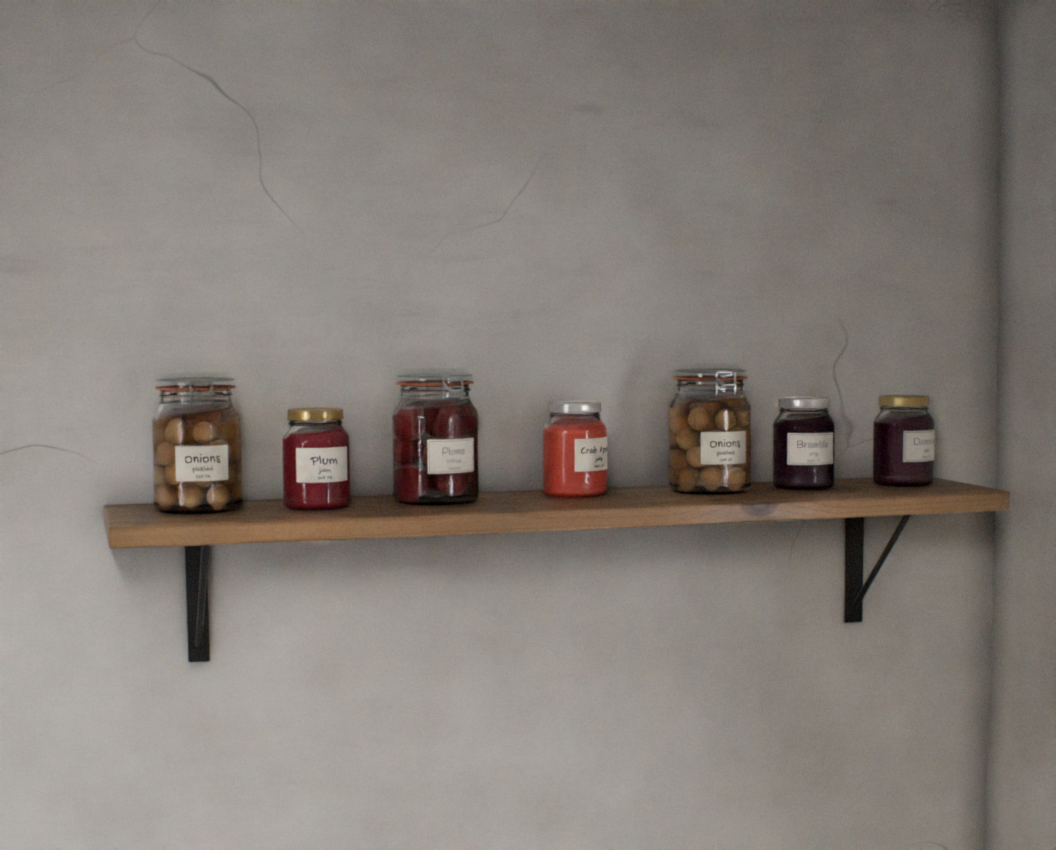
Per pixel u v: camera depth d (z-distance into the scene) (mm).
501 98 1908
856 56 2020
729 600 2030
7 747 1809
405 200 1886
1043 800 2019
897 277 2056
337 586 1897
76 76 1778
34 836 1827
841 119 2020
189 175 1819
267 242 1848
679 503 1803
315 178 1857
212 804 1879
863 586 2034
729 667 2037
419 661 1931
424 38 1878
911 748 2114
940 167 2062
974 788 2145
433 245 1897
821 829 2088
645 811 2018
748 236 1998
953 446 2097
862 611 2072
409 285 1893
